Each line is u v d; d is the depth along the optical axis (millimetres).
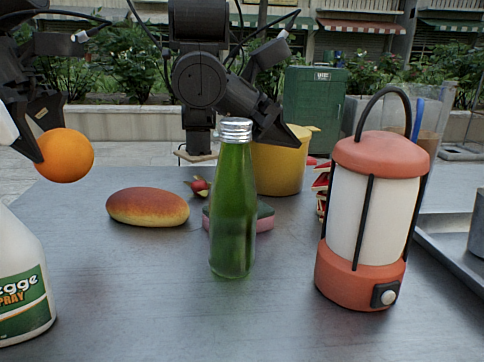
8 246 277
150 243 472
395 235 329
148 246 464
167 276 405
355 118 3426
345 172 331
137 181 687
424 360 302
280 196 635
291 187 634
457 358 306
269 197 633
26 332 303
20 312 294
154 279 398
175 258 440
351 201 328
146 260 434
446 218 527
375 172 303
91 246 459
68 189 638
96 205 578
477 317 355
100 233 492
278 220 548
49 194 614
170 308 354
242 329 331
